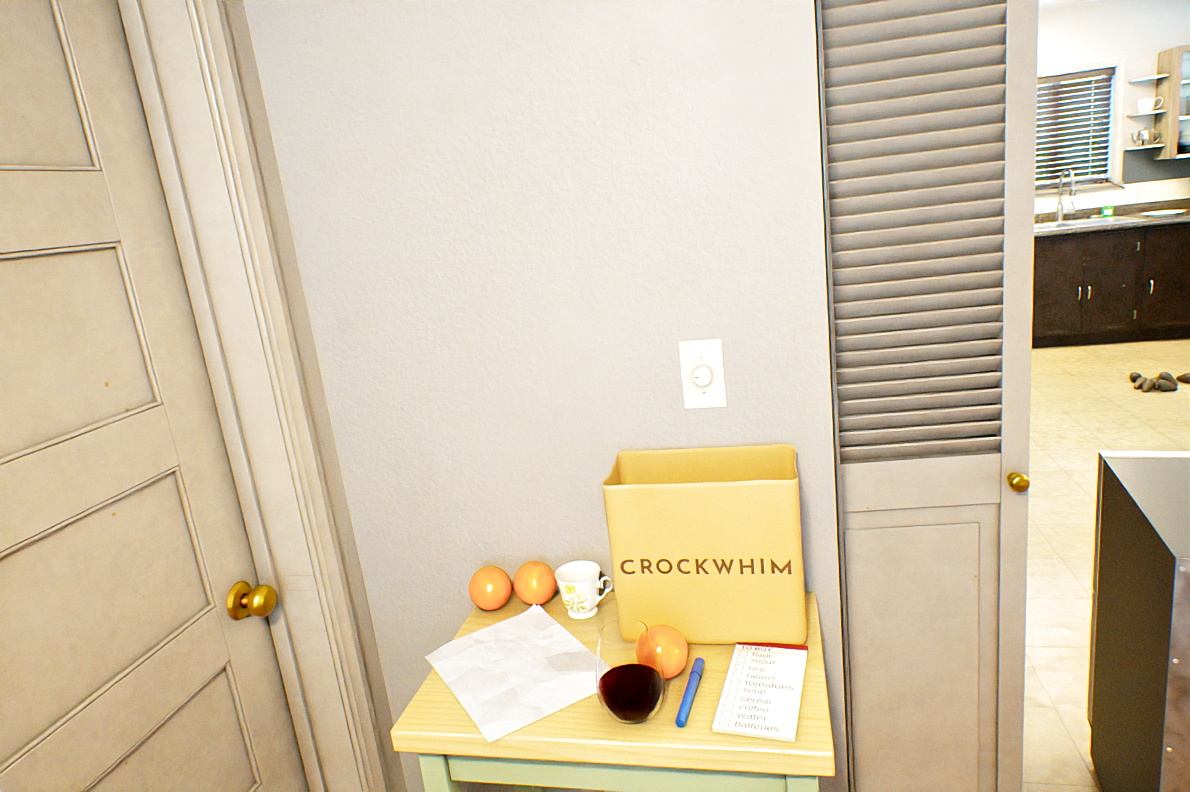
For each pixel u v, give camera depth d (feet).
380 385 4.640
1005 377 4.655
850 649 5.240
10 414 3.207
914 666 5.218
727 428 4.245
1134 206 20.218
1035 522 10.846
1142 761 5.118
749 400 4.187
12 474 3.168
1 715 3.099
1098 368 17.651
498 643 4.212
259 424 4.325
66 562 3.416
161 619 3.910
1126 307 19.133
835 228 4.593
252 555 4.550
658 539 3.871
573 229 4.141
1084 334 19.527
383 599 5.048
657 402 4.292
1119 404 15.146
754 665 3.718
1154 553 4.784
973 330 4.629
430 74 4.089
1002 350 4.621
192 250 4.086
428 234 4.325
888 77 4.366
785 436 4.196
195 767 4.072
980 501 4.867
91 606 3.525
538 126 4.039
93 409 3.595
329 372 4.692
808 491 4.249
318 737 4.841
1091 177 20.739
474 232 4.264
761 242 3.958
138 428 3.800
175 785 3.936
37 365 3.337
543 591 4.457
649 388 4.281
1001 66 4.237
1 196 3.191
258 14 4.206
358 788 4.881
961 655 5.159
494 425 4.546
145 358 3.891
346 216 4.403
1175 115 18.762
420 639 5.068
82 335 3.561
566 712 3.579
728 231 3.970
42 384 3.354
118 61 3.810
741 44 3.738
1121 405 15.077
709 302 4.086
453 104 4.105
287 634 4.640
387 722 5.231
